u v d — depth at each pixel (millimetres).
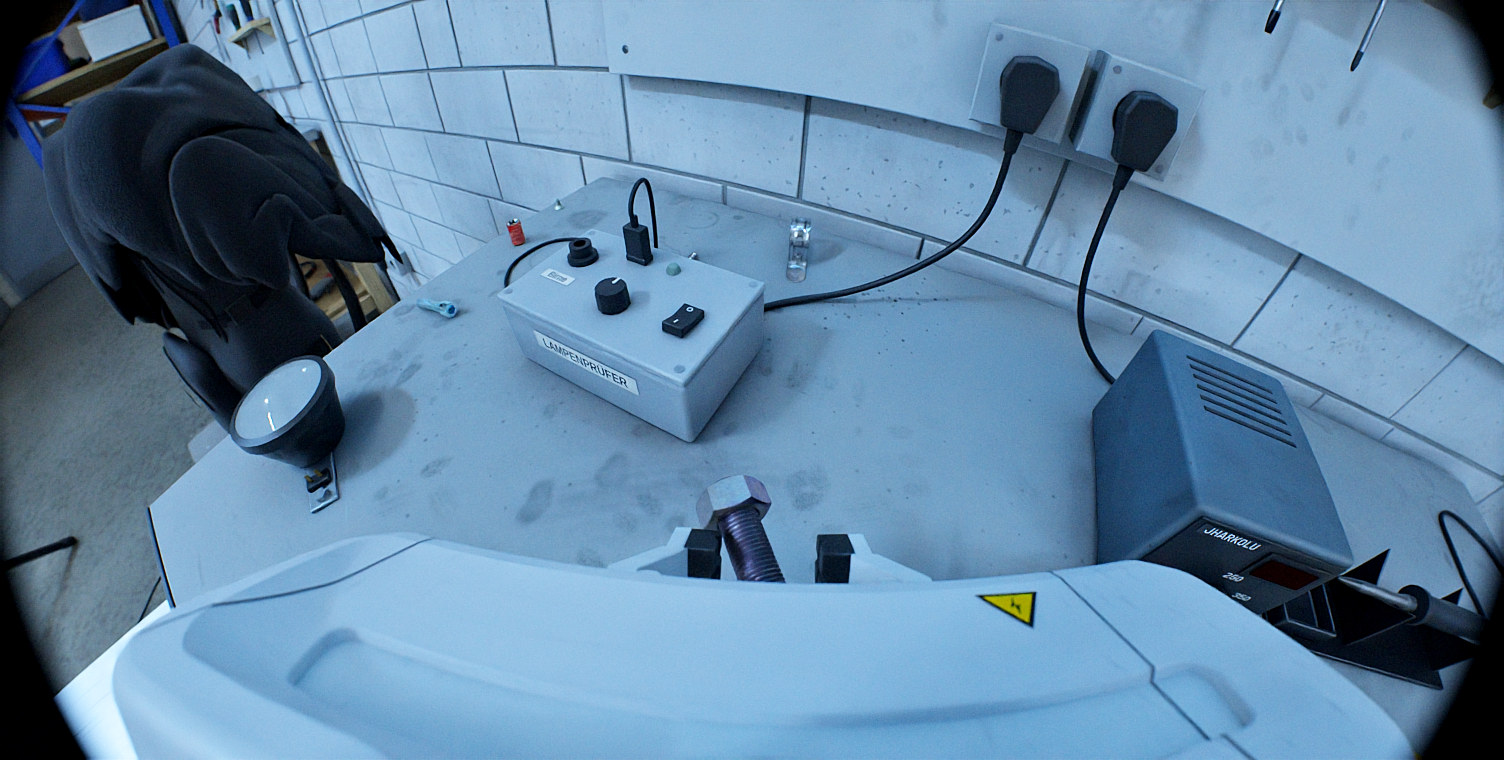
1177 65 231
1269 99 205
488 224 844
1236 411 181
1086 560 215
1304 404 310
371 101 798
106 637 540
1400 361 228
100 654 503
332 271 547
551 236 459
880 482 259
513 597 71
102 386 1177
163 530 177
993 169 373
